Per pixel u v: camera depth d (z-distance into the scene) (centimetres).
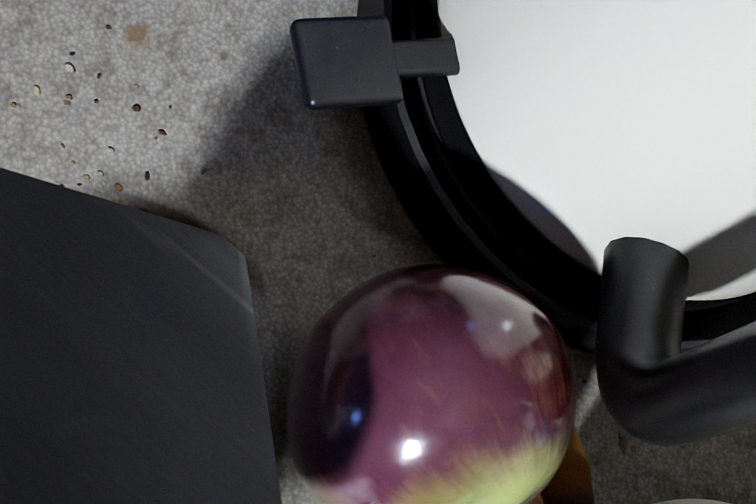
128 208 6.9
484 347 46.3
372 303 47.7
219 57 53.9
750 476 58.1
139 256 6.1
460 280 48.0
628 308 49.8
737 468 58.0
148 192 51.9
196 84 53.3
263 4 54.9
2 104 50.8
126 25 52.9
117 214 6.6
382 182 55.1
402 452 46.0
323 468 47.3
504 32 50.4
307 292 53.2
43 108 51.2
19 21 51.5
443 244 54.5
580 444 52.6
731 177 47.4
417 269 48.8
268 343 52.4
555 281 55.2
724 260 51.3
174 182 52.3
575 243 52.6
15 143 50.6
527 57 49.8
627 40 46.7
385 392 46.0
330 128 54.8
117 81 52.3
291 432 48.5
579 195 50.9
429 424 45.8
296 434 48.1
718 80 45.2
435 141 54.6
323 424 47.0
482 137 52.4
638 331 49.2
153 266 6.2
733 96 45.2
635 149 48.4
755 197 47.9
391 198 55.1
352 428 46.4
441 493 46.4
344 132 55.0
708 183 48.0
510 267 53.7
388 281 48.3
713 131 46.4
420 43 52.0
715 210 48.9
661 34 45.7
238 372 5.7
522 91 50.3
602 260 52.8
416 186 53.9
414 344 46.3
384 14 53.9
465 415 45.8
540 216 52.6
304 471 48.2
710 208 48.9
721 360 43.7
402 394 45.9
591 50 47.8
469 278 48.2
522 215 53.1
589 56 47.9
